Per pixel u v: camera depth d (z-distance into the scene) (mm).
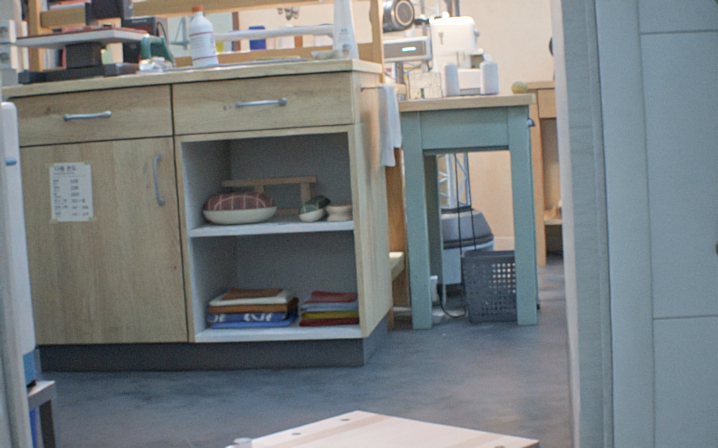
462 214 4869
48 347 3782
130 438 2924
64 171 3665
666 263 1766
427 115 4099
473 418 2935
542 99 5457
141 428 3018
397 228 4639
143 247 3650
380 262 3896
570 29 1883
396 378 3433
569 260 2291
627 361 1780
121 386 3523
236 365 3694
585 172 1901
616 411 1790
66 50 3795
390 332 4149
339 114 3524
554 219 5545
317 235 4127
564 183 2406
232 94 3565
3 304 1975
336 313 3694
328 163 4098
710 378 1772
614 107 1748
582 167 1901
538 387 3206
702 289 1761
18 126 3674
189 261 3636
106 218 3659
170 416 3131
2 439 1965
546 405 3008
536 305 4423
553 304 4494
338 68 3491
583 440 1942
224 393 3369
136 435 2951
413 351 3800
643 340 1774
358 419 2444
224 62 4178
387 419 2430
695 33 1727
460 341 3911
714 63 1727
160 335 3669
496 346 3791
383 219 4004
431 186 4604
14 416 1992
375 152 3899
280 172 4125
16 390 2000
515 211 4078
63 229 3683
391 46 4758
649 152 1754
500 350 3725
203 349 3705
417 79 4216
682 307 1768
